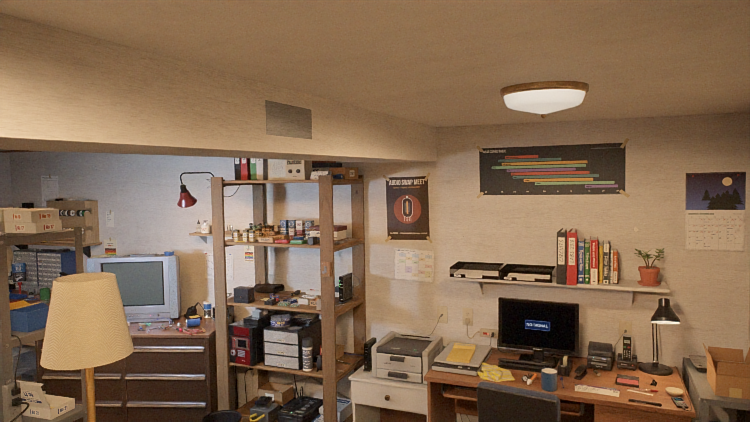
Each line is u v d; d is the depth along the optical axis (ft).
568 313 10.120
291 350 11.724
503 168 11.147
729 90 6.828
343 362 11.938
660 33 3.911
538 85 5.921
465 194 11.488
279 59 4.584
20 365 16.474
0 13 3.199
